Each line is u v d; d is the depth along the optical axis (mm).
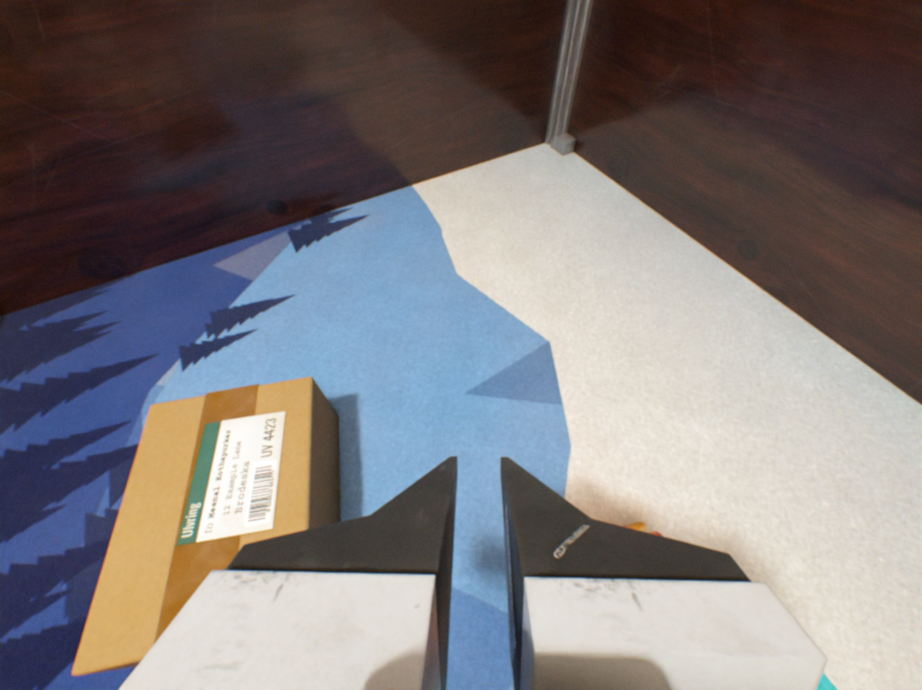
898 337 424
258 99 502
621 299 531
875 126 374
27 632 331
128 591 269
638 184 648
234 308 540
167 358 493
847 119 390
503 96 660
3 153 429
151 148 487
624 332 499
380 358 485
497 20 569
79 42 397
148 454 326
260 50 468
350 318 524
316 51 494
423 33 536
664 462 401
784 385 449
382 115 589
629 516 372
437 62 572
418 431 427
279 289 559
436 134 653
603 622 53
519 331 504
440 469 111
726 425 422
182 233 577
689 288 540
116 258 559
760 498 378
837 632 317
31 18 372
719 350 479
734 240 542
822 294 472
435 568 65
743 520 367
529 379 462
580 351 483
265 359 489
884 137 372
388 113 591
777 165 460
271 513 295
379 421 436
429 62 566
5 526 381
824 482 385
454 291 548
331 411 411
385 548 70
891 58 348
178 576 273
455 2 527
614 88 614
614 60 595
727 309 516
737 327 498
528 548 69
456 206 662
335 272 576
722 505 375
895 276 406
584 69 651
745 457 402
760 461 399
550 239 607
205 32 435
